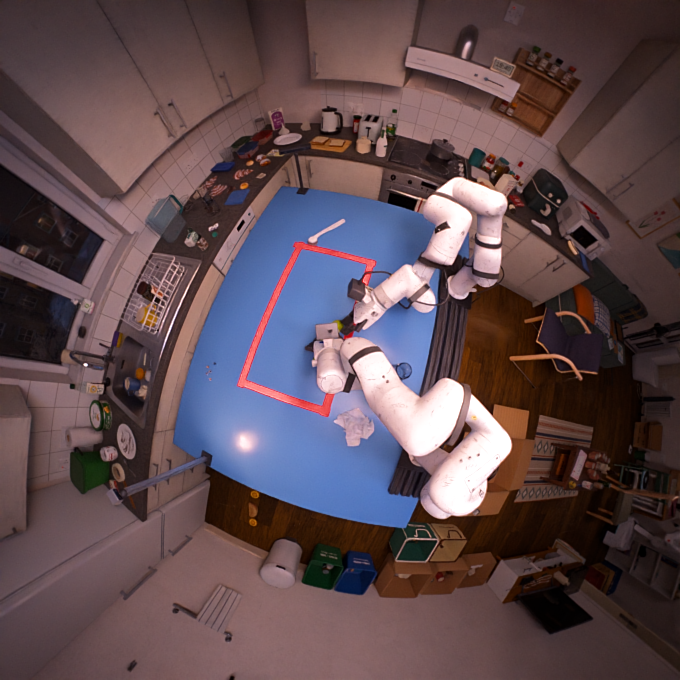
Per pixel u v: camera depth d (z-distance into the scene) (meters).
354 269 0.989
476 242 0.555
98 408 0.661
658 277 0.715
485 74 0.372
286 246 1.018
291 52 0.599
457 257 0.972
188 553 0.886
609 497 1.213
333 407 0.859
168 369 0.881
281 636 0.507
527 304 1.855
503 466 1.432
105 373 0.780
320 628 0.627
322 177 1.371
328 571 1.191
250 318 0.936
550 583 0.722
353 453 0.818
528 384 1.668
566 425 1.543
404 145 1.148
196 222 0.981
